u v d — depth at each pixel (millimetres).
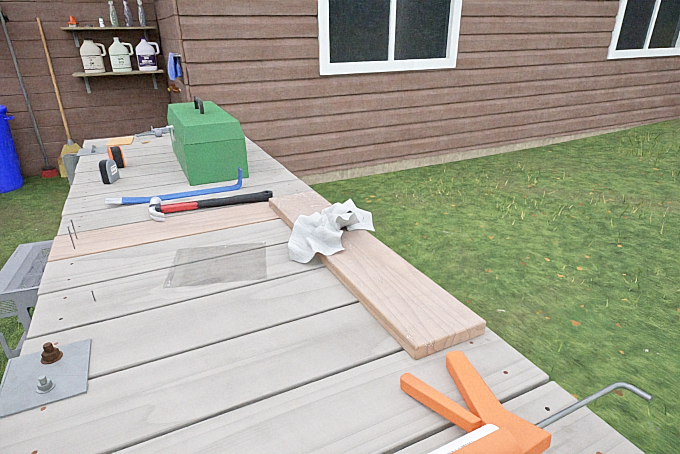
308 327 690
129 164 1570
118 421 527
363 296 732
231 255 917
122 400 557
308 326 692
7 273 1578
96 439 504
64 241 990
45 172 4055
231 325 697
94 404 552
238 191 1287
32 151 4064
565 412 493
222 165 1353
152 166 1542
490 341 653
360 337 666
